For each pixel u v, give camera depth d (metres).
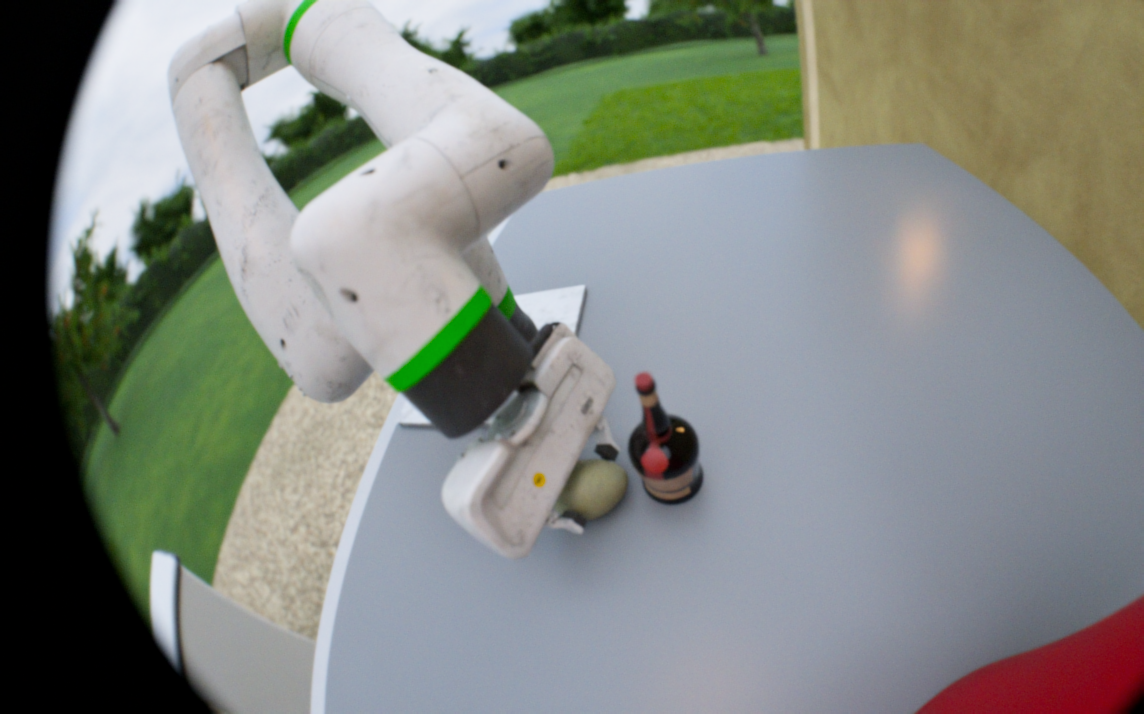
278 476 1.176
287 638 0.355
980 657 0.142
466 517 0.210
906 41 1.136
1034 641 0.123
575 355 0.339
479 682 0.194
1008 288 0.471
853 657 0.190
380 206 0.192
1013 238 0.565
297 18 0.222
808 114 2.465
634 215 0.843
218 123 0.176
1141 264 0.388
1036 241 0.544
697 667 0.211
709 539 0.307
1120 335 0.323
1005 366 0.370
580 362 0.342
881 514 0.288
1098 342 0.335
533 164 0.294
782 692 0.180
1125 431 0.222
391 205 0.198
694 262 0.662
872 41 1.380
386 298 0.192
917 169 0.848
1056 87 0.538
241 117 0.208
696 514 0.329
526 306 0.621
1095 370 0.307
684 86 6.906
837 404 0.398
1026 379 0.345
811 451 0.360
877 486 0.312
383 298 0.191
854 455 0.345
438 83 0.259
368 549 0.298
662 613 0.255
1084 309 0.389
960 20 0.800
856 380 0.417
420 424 0.449
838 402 0.399
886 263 0.575
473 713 0.164
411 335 0.202
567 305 0.605
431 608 0.252
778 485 0.338
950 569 0.222
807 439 0.372
